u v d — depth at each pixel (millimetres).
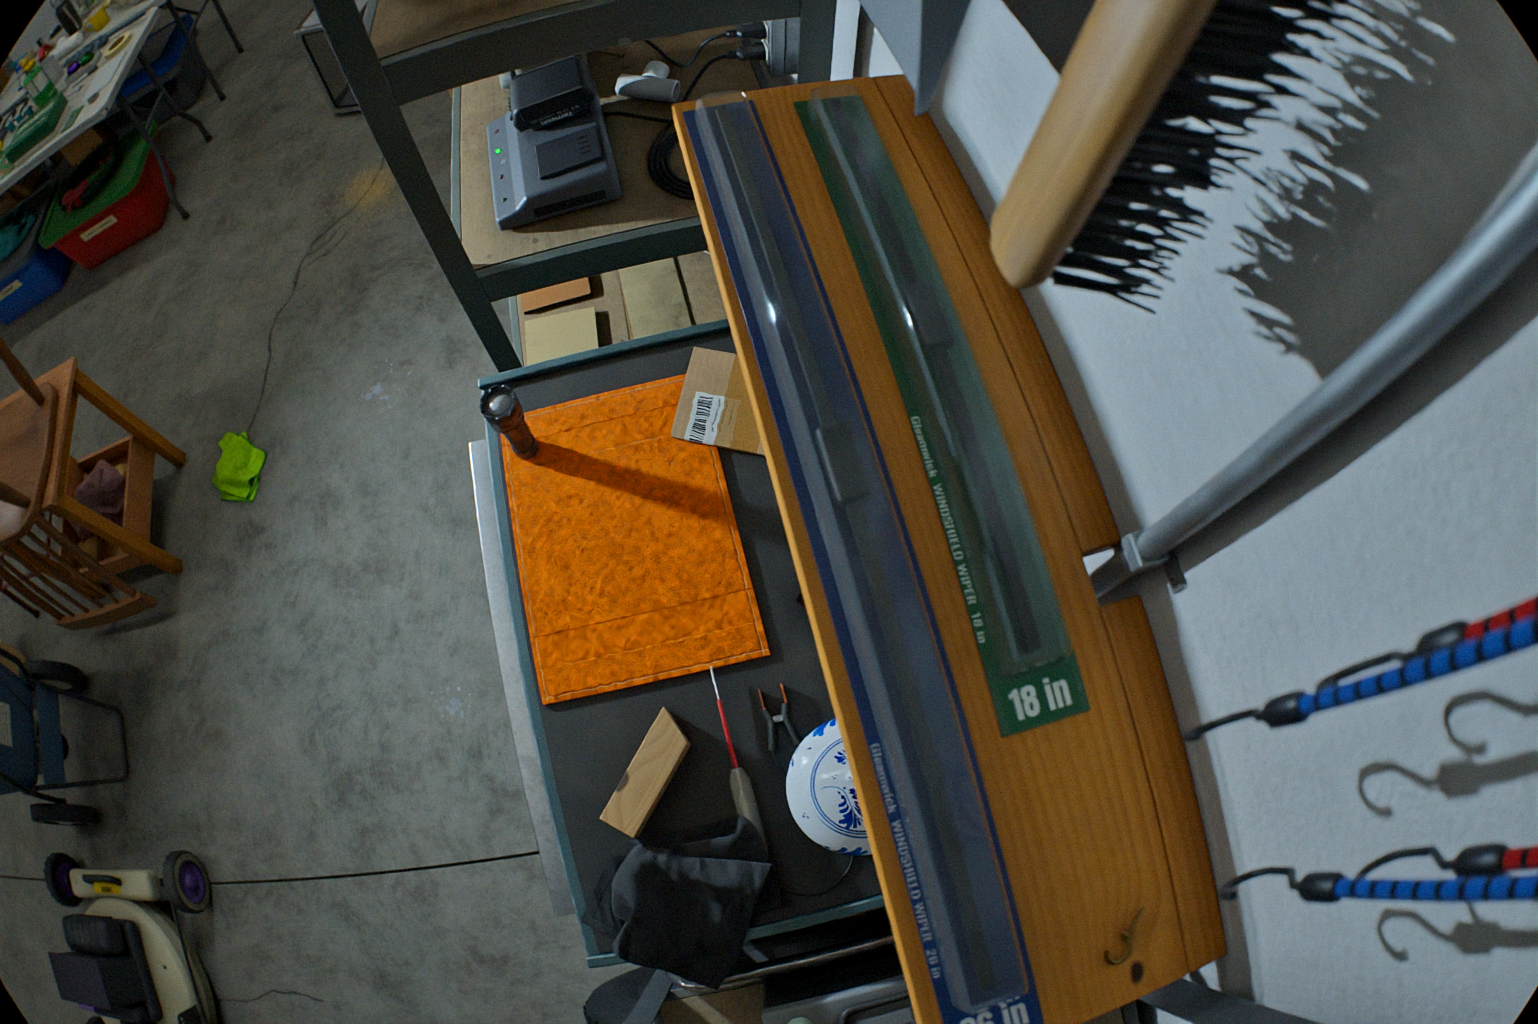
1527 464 172
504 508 891
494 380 930
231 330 2065
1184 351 384
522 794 1673
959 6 337
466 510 1882
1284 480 324
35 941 1390
